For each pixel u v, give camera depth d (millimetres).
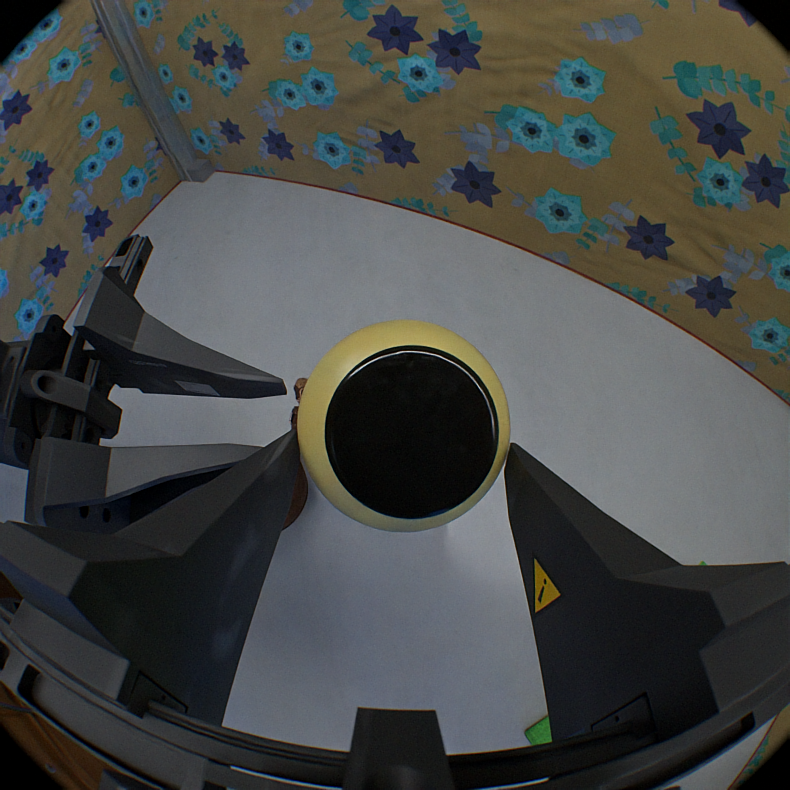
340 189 517
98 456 91
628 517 326
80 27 182
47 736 309
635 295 405
